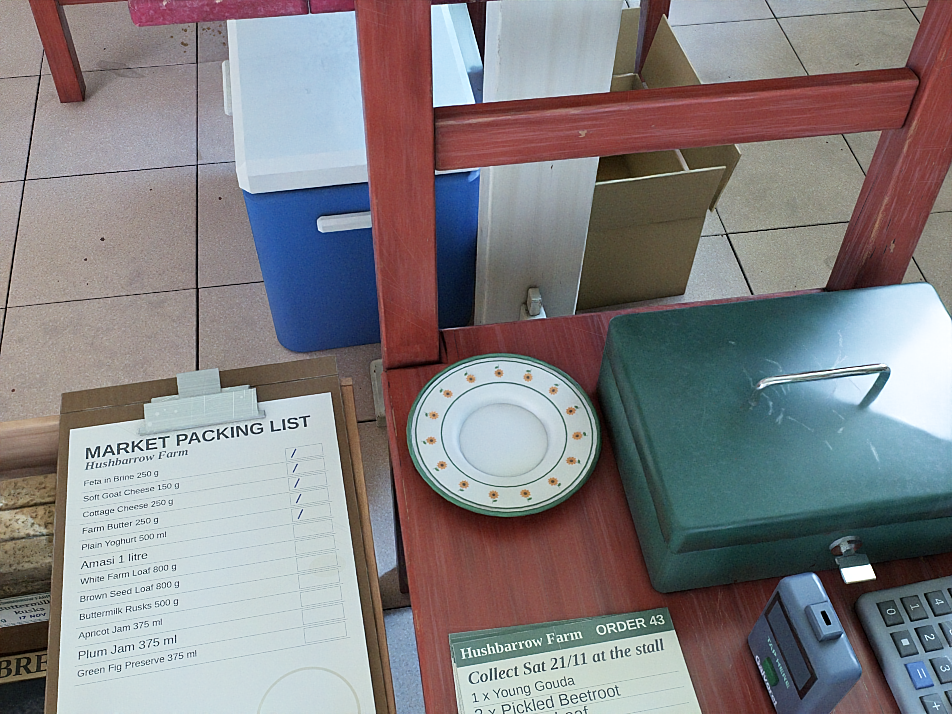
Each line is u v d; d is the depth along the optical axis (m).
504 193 1.065
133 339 1.413
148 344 1.409
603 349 0.846
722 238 1.558
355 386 1.374
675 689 0.672
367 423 1.338
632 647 0.688
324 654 0.731
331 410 0.858
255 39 1.270
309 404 0.861
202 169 1.623
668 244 1.392
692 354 0.731
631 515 0.753
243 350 1.406
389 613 1.180
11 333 1.415
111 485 0.810
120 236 1.531
